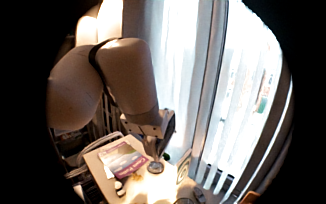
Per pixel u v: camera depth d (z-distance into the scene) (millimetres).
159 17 699
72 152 1172
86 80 116
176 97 818
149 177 573
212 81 635
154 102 198
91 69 131
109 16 946
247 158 578
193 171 891
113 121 1146
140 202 446
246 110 511
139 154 716
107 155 676
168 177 583
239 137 580
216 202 459
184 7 614
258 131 506
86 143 1276
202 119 709
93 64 133
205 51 627
